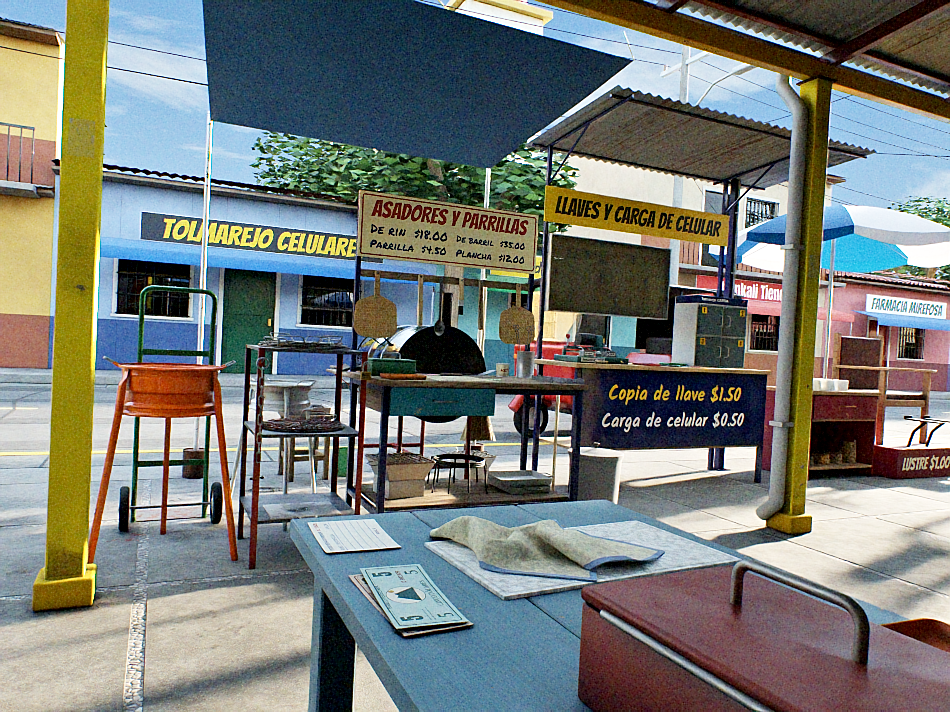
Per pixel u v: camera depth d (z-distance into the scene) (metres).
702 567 0.801
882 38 3.623
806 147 3.857
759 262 7.407
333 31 3.349
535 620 0.628
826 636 0.424
